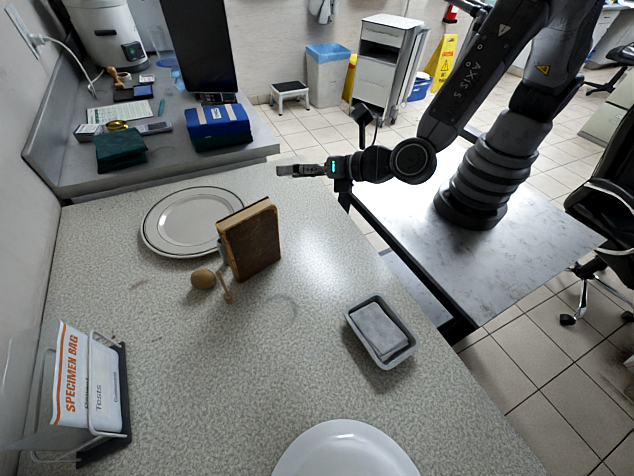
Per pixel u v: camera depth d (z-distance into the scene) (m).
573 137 2.958
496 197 0.695
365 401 0.445
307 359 0.484
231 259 0.504
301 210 0.737
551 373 1.310
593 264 1.482
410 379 0.471
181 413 0.421
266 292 0.568
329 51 2.961
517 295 0.634
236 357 0.480
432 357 0.497
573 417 1.191
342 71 2.871
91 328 0.500
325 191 0.795
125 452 0.387
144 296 0.548
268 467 0.385
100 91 1.072
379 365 0.455
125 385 0.437
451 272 0.668
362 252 0.651
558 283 1.663
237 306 0.544
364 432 0.412
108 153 0.730
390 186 0.883
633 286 1.133
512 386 1.262
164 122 0.915
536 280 0.665
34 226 0.578
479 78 0.293
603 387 1.279
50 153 0.710
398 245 0.735
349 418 0.428
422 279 0.697
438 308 1.156
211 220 0.683
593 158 2.682
